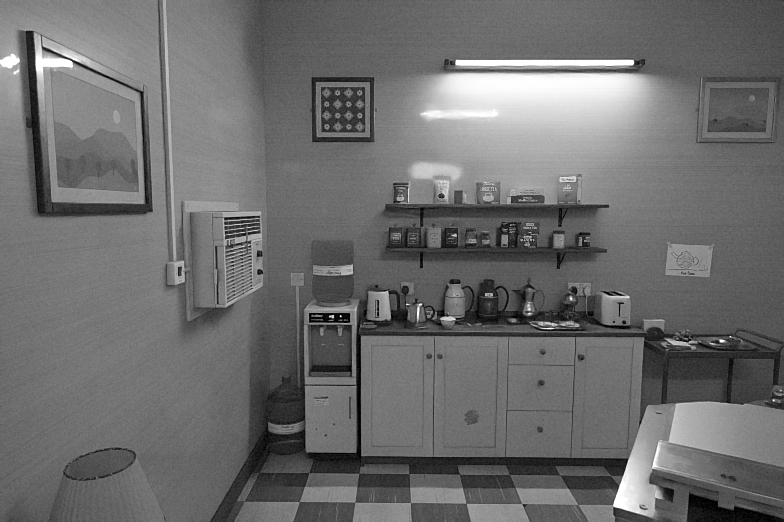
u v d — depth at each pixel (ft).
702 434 4.001
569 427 10.027
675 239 11.095
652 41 10.673
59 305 4.317
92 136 4.727
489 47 10.726
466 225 11.119
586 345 9.854
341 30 10.727
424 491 9.340
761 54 10.673
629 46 10.689
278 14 10.709
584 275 11.201
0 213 3.670
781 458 3.619
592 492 9.324
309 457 10.468
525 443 10.072
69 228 4.444
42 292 4.109
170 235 6.372
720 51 10.677
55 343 4.268
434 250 10.527
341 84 10.815
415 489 9.405
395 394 10.029
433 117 10.889
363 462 10.224
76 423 4.553
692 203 11.010
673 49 10.685
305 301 11.338
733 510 3.253
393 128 10.924
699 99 10.749
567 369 9.907
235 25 8.960
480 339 9.867
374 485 9.537
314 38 10.751
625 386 9.955
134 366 5.556
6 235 3.727
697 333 11.304
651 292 11.222
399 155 10.981
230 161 8.723
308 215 11.139
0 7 3.662
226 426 8.576
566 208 10.556
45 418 4.150
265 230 11.062
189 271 6.906
